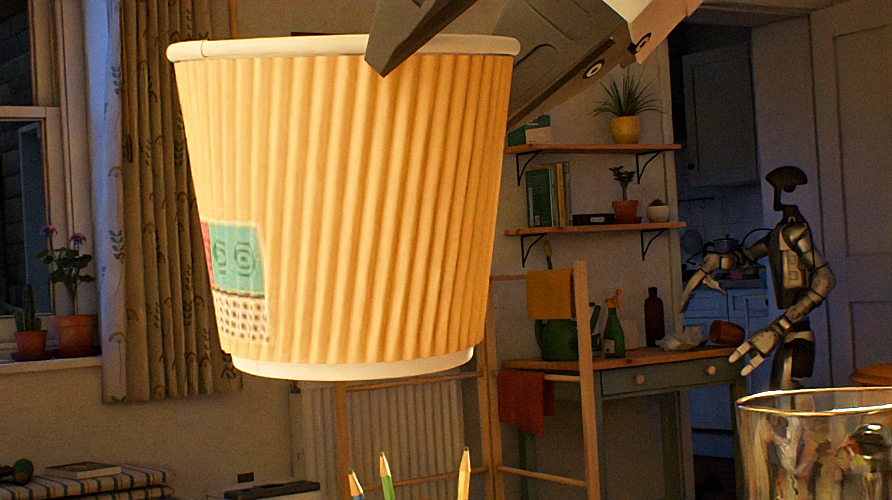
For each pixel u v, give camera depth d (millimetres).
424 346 355
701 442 7672
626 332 5117
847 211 5812
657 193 5401
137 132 4108
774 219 6178
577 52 414
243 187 347
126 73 4078
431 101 342
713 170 7822
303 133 338
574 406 5129
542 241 5084
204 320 4216
